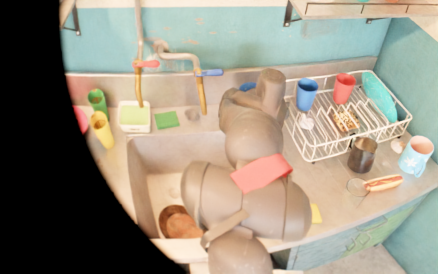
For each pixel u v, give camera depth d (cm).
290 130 101.4
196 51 85.5
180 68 84.0
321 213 74.2
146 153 70.3
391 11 91.3
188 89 86.9
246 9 90.5
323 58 121.1
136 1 61.4
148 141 69.4
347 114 109.8
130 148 62.7
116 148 55.4
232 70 96.1
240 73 97.9
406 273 121.3
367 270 119.0
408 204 102.0
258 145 39.3
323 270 111.8
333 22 114.7
